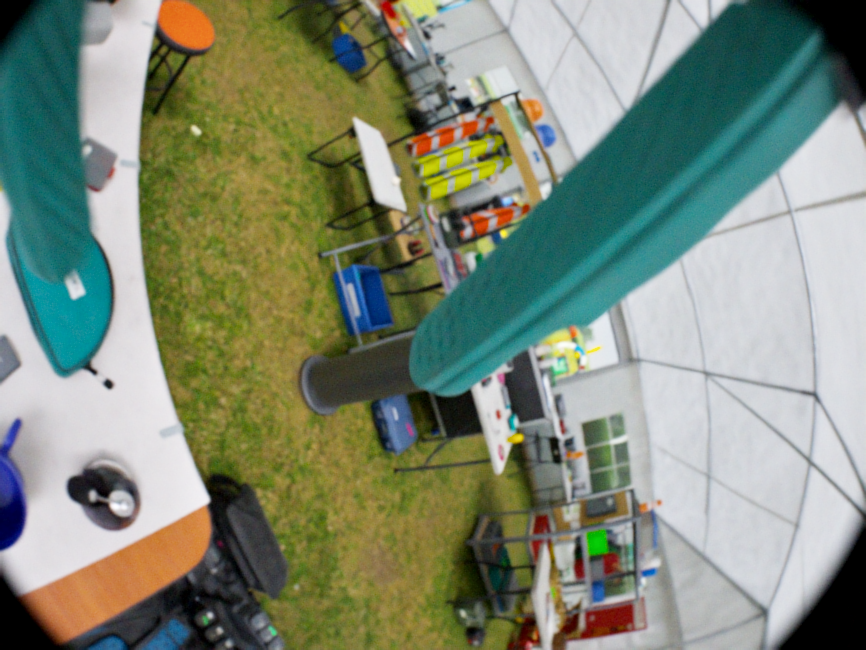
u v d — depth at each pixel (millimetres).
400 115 4656
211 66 1487
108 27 208
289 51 2317
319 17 3047
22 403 204
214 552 667
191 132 1336
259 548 854
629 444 4773
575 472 4866
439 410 2687
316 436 1647
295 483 1414
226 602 617
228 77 1618
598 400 4954
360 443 1939
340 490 1654
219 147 1492
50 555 158
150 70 1086
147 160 1080
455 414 2640
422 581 1952
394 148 3917
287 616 1015
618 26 2512
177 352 1090
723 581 2332
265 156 1839
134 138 419
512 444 5003
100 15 189
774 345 1993
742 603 1783
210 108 1457
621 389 4803
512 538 2533
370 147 2120
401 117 4641
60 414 251
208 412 1150
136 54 405
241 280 1498
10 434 141
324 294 2057
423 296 3441
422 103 5587
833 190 803
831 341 1191
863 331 727
